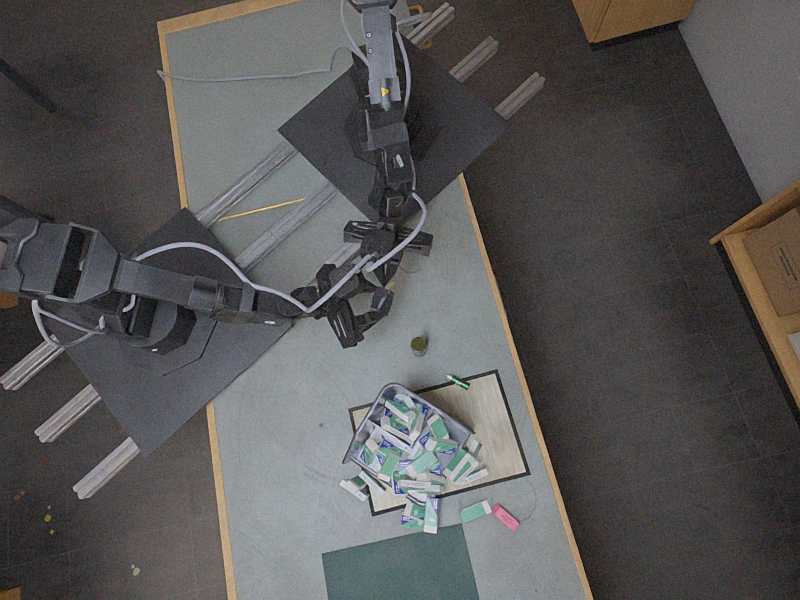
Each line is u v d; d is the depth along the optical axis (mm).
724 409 1824
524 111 2211
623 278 1979
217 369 1031
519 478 964
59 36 2528
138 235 2201
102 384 1042
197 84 1268
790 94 1777
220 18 1317
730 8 1948
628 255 2002
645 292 1958
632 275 1979
